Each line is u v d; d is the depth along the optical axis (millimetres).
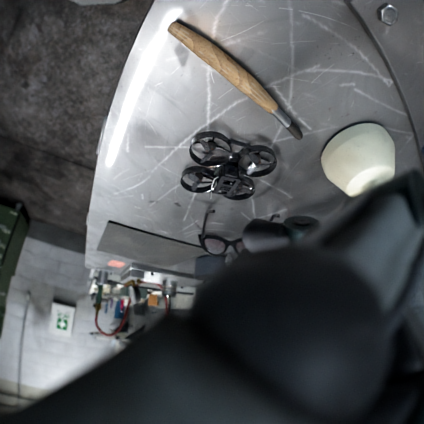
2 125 1010
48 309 2144
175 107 179
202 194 307
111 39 717
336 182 215
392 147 169
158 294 1439
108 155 231
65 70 806
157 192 303
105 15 604
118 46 756
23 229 2149
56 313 2107
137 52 129
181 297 1368
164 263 650
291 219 75
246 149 216
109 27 662
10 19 437
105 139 208
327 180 270
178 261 621
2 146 1191
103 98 1009
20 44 580
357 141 174
